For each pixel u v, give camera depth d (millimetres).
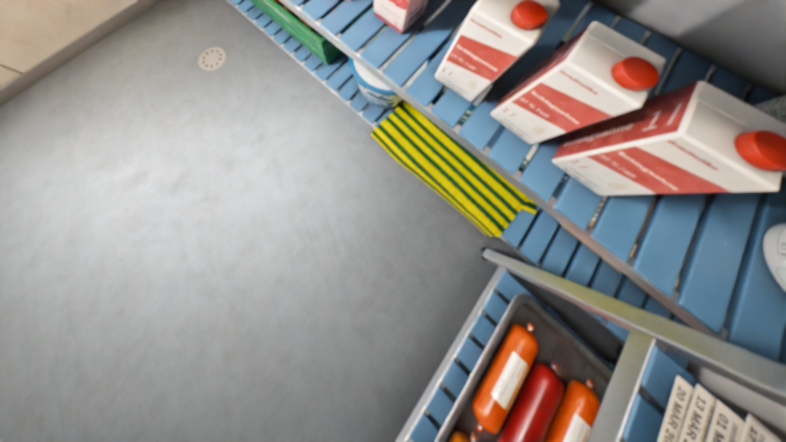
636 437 286
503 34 298
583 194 386
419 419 555
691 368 607
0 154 976
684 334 300
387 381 700
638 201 381
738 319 325
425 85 464
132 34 1188
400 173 916
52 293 797
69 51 1116
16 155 973
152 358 730
